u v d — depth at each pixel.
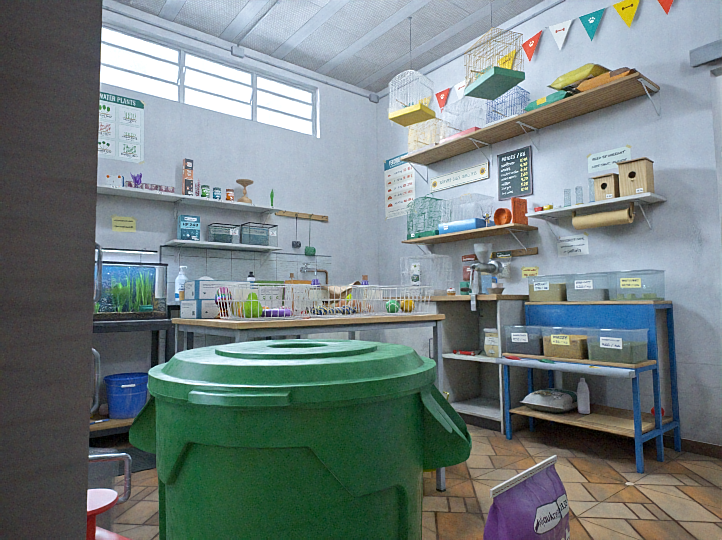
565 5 3.219
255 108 3.992
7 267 0.138
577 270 3.084
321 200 4.288
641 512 1.844
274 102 4.126
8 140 0.141
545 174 3.290
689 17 2.634
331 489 0.746
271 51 3.979
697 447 2.523
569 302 2.825
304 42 3.847
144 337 3.276
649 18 2.797
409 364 0.874
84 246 0.151
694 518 1.788
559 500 0.695
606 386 2.913
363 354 0.897
